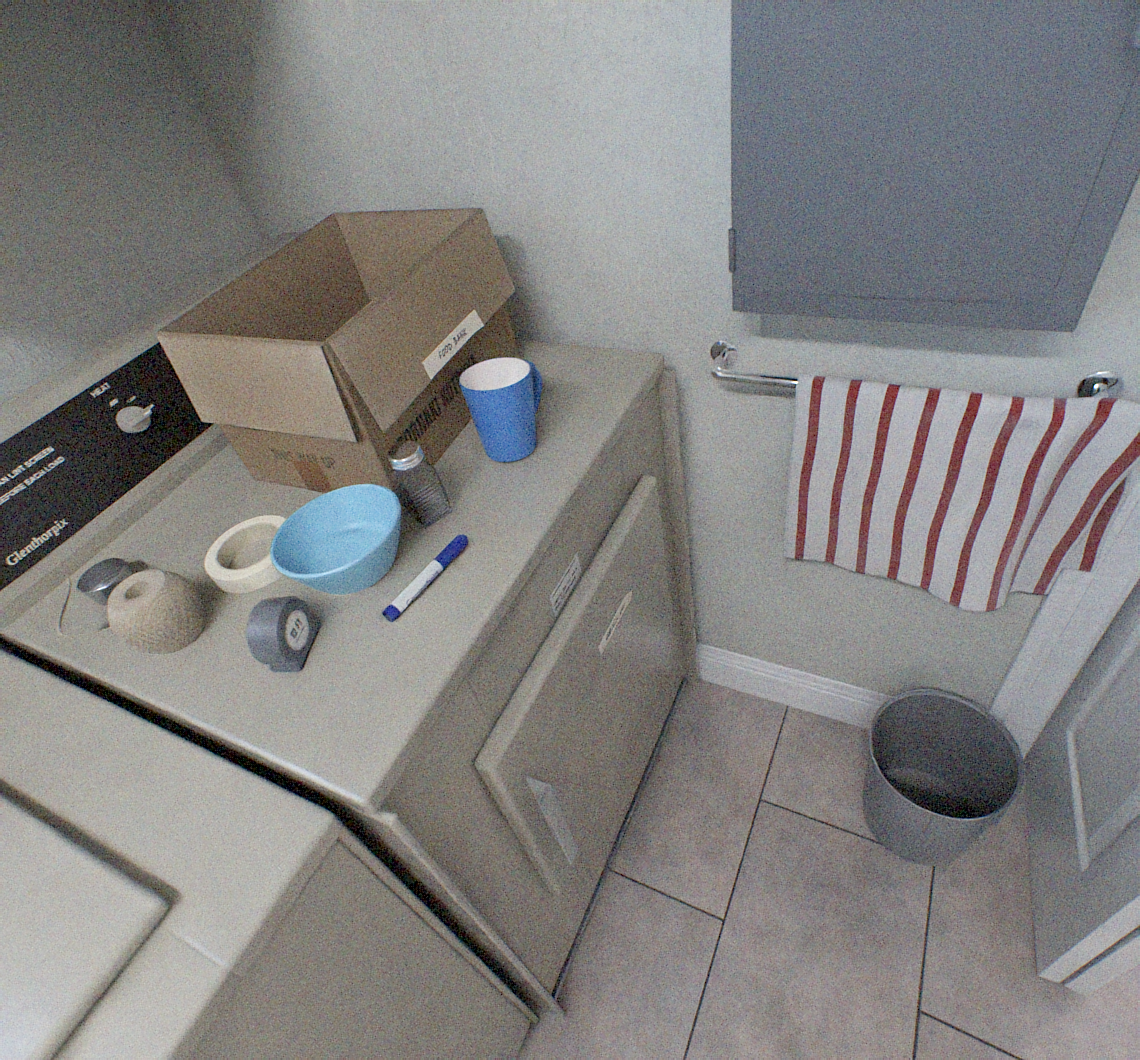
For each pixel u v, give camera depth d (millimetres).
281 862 555
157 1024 489
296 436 832
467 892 811
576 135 874
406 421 833
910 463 915
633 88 805
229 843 575
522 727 783
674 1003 1206
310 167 1097
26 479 833
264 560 790
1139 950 946
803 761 1468
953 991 1153
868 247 718
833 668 1418
